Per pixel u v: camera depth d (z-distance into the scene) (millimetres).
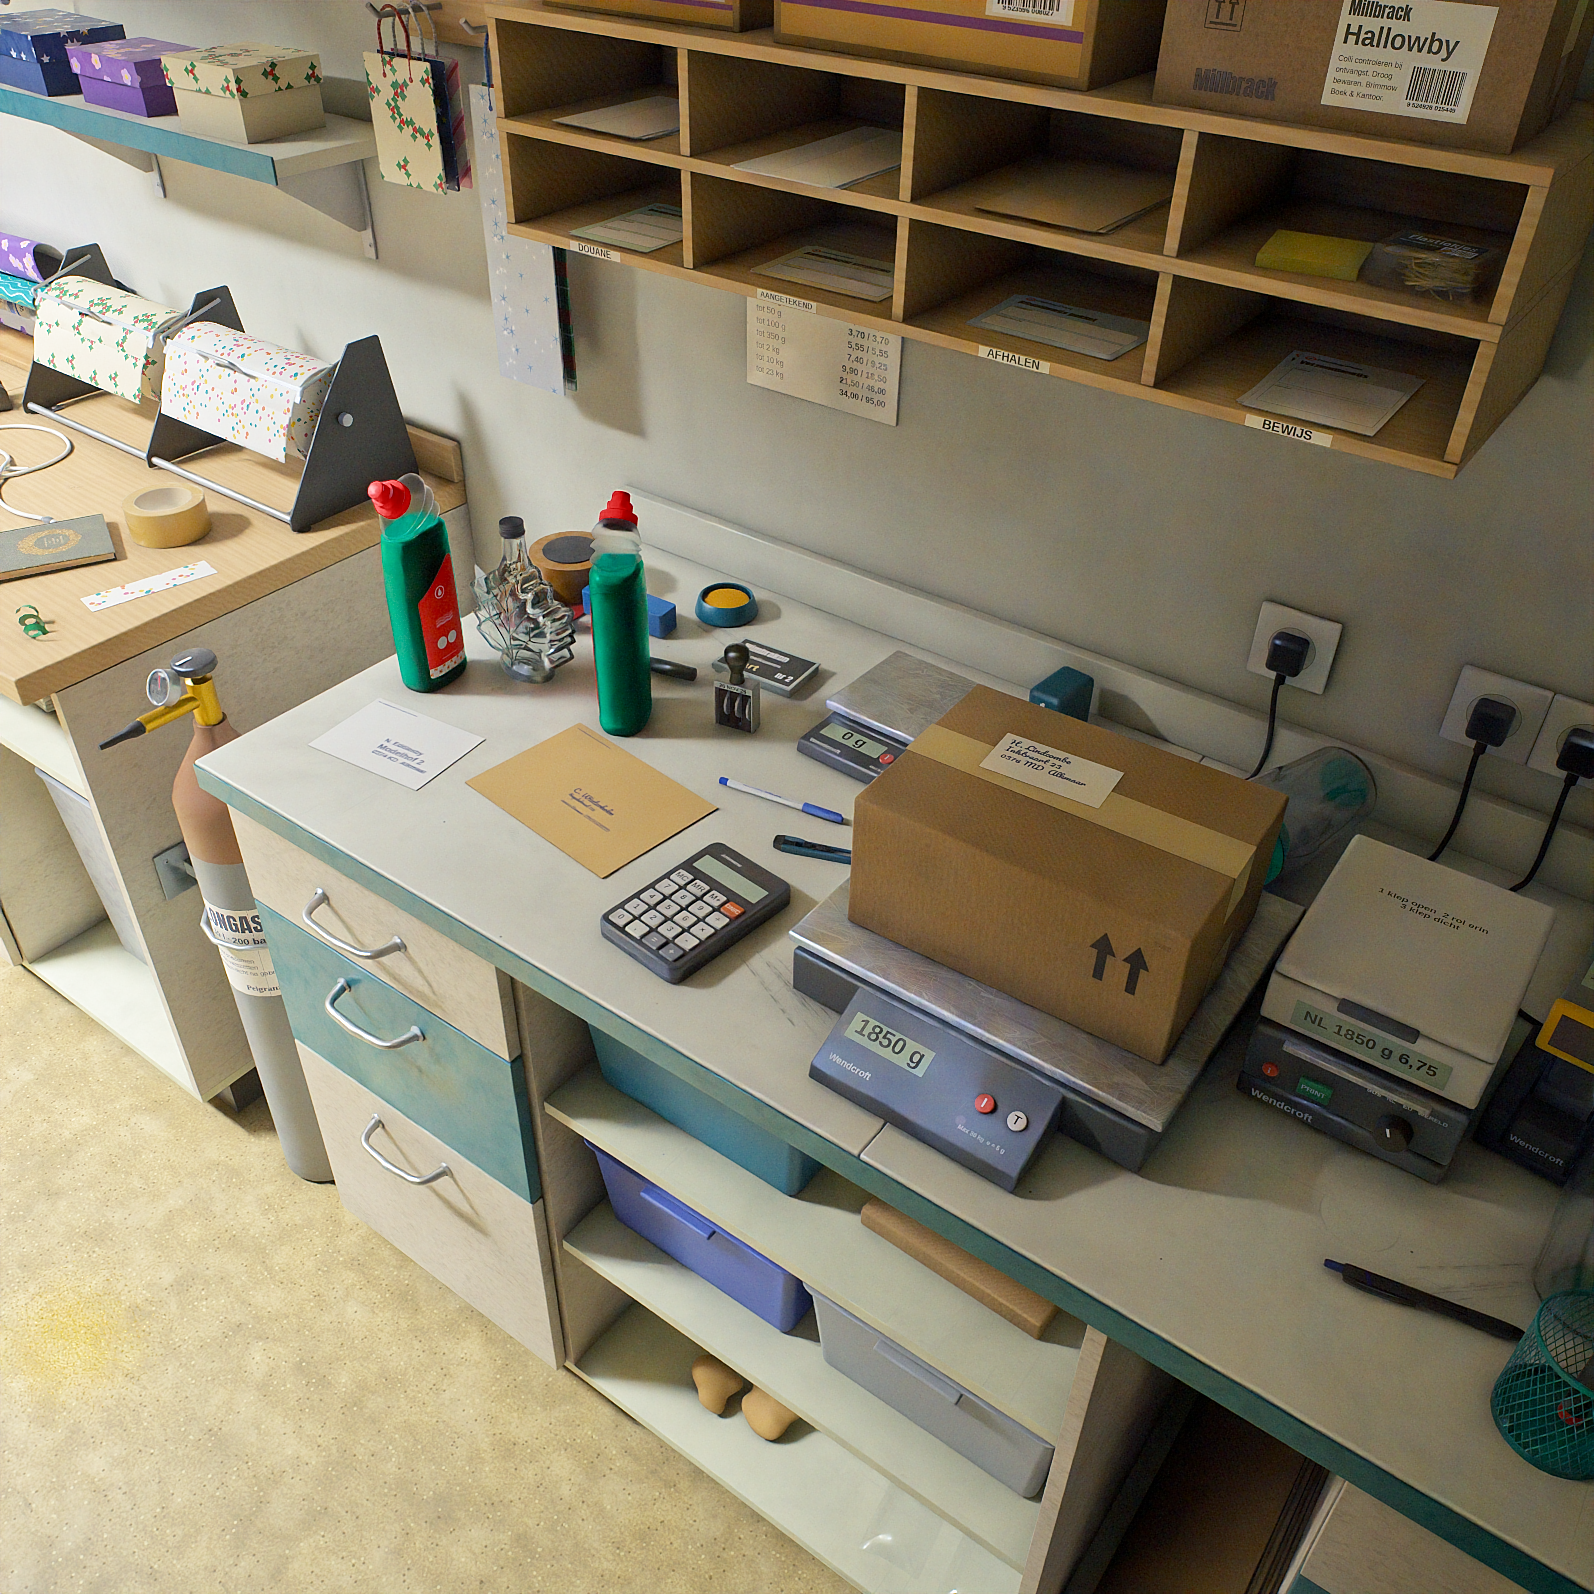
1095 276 1392
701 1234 1532
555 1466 1853
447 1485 1830
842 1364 1549
